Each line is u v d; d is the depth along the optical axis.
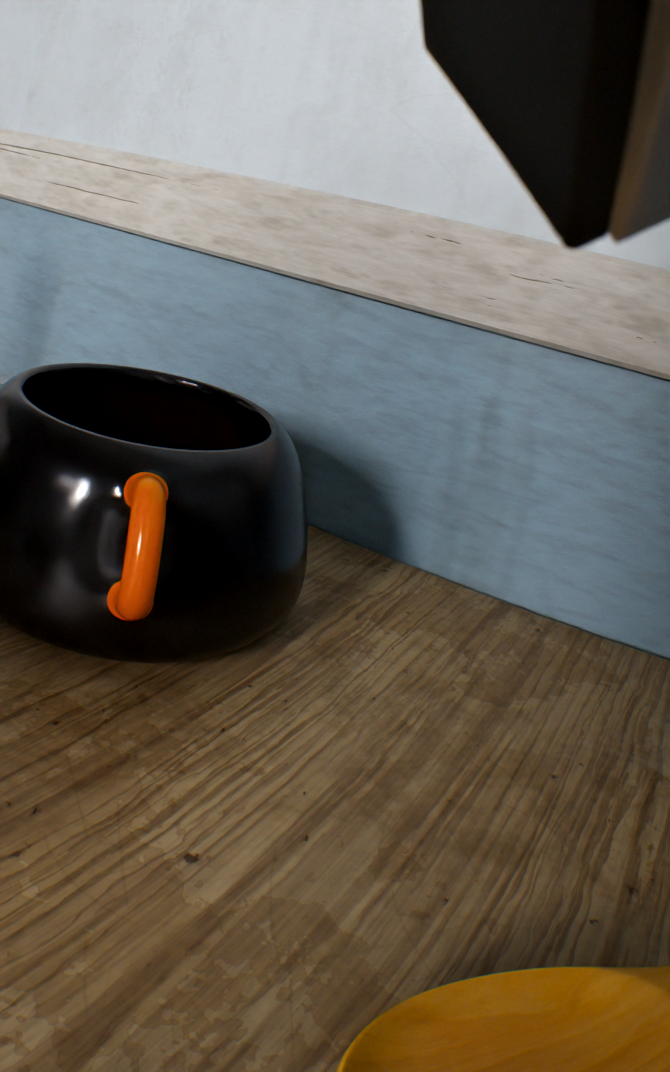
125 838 0.150
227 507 0.218
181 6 0.399
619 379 0.291
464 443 0.322
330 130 0.355
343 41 0.353
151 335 0.403
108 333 0.418
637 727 0.222
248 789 0.174
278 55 0.369
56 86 0.442
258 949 0.125
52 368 0.273
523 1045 0.102
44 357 0.441
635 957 0.128
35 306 0.446
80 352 0.428
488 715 0.222
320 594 0.285
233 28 0.382
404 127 0.338
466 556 0.319
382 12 0.343
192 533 0.212
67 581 0.204
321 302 0.356
